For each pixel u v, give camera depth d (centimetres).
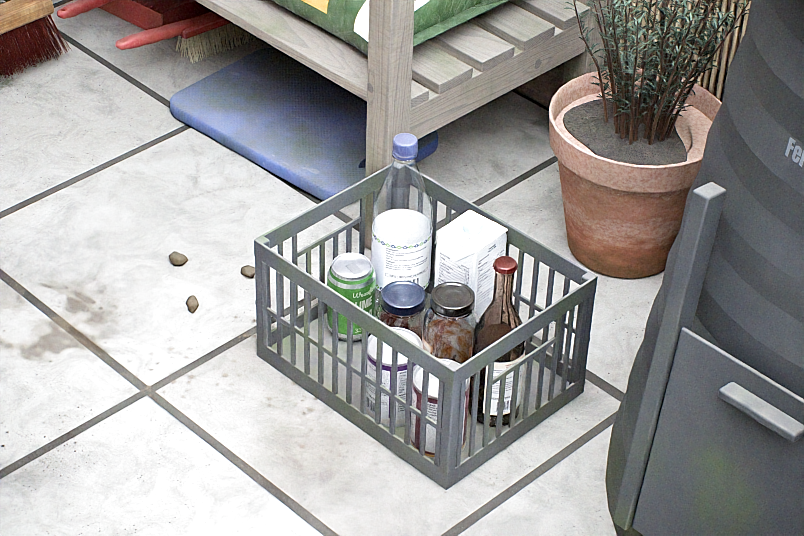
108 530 220.9
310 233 270.0
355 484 228.6
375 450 233.5
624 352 250.5
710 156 197.8
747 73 188.3
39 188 277.1
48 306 254.8
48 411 237.6
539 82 297.4
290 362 241.9
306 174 276.9
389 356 230.9
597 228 257.3
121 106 295.8
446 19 261.9
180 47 311.0
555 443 235.6
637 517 209.5
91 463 230.0
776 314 187.5
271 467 230.5
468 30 267.5
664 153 252.7
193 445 233.1
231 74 299.0
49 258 263.3
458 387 218.1
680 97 249.2
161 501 225.0
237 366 245.7
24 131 289.2
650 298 260.1
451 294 233.8
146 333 250.5
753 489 195.3
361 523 223.3
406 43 245.0
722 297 193.9
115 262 262.9
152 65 306.1
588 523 224.2
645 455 204.9
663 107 249.6
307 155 281.0
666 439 202.2
